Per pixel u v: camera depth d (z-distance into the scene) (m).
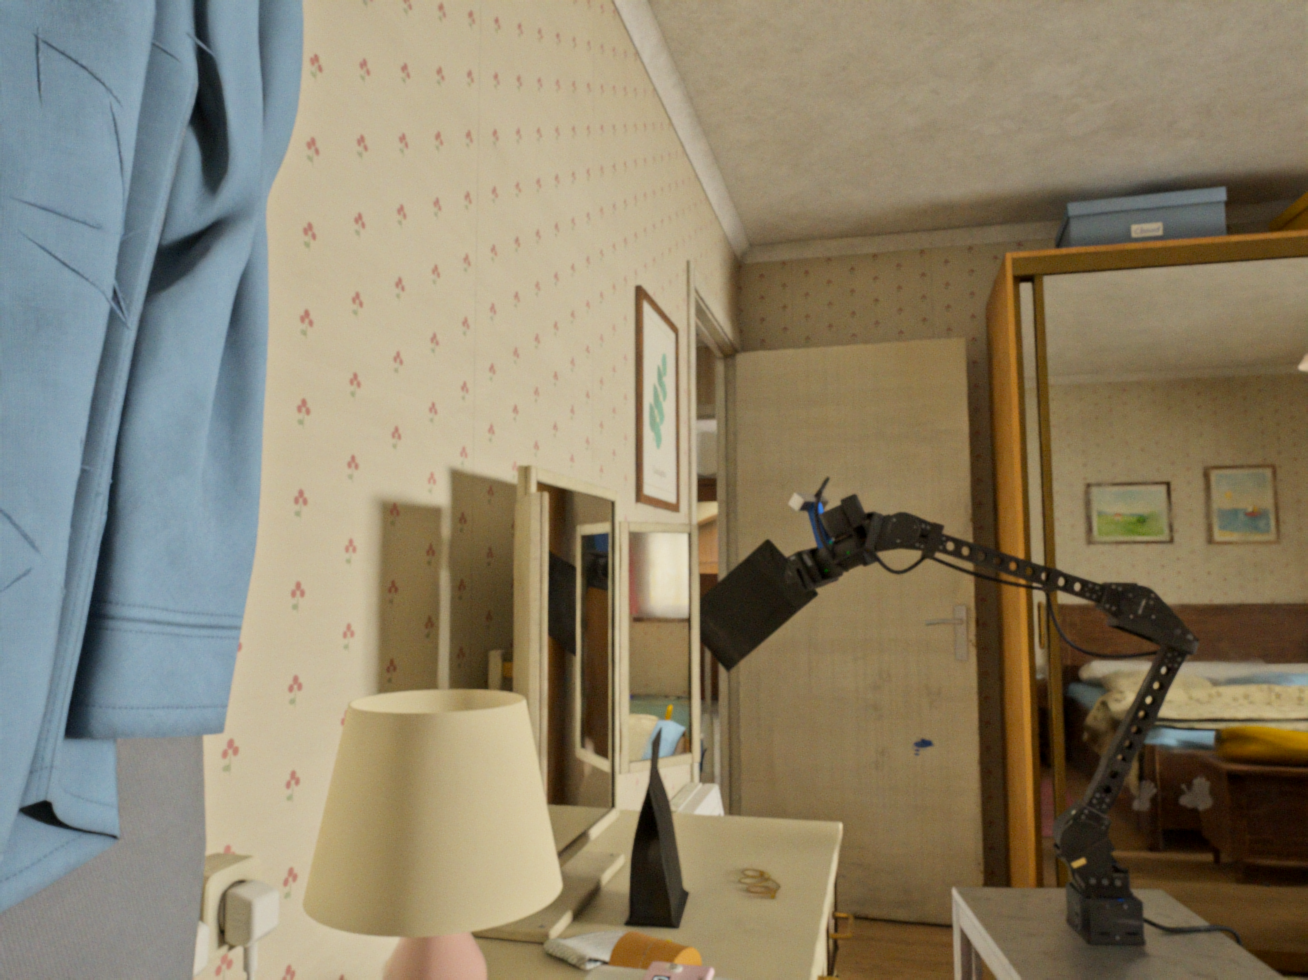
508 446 1.387
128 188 0.442
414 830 0.754
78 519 0.422
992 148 2.824
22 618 0.381
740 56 2.316
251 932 0.703
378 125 1.045
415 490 1.108
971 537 3.238
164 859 0.548
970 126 2.684
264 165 0.562
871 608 3.311
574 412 1.688
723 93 2.497
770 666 3.391
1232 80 2.422
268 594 0.838
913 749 3.229
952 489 3.270
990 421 3.408
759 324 3.681
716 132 2.720
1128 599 1.497
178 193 0.502
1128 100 2.530
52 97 0.410
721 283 3.299
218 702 0.487
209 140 0.520
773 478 3.450
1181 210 2.892
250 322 0.539
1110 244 2.945
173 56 0.480
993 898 1.661
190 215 0.509
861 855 3.245
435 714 0.782
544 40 1.583
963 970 1.673
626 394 2.034
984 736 3.343
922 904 3.175
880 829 3.235
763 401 3.486
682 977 0.847
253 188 0.532
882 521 1.588
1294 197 3.186
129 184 0.443
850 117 2.631
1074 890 1.511
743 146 2.810
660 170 2.413
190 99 0.489
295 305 0.888
